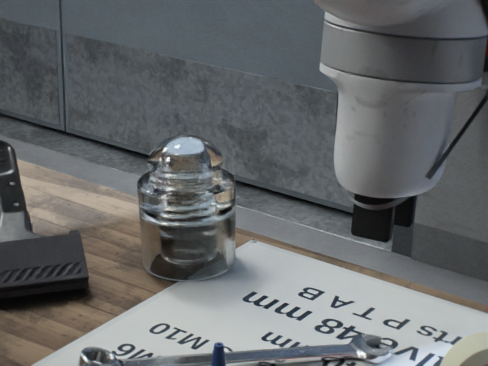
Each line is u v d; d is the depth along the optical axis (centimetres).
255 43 319.9
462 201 280.2
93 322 81.6
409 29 51.7
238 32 322.3
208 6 325.9
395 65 52.2
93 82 361.1
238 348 78.1
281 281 87.4
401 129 53.3
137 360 75.3
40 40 369.8
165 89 344.2
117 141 362.3
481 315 82.9
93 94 362.6
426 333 80.3
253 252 92.1
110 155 358.6
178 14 333.2
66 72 367.3
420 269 288.0
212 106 335.2
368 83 52.8
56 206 100.7
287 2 309.7
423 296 85.5
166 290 85.9
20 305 83.8
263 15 315.5
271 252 92.1
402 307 83.8
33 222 97.5
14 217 87.5
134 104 353.4
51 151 362.0
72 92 368.0
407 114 53.2
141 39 344.4
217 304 83.9
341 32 53.4
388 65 52.3
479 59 53.8
